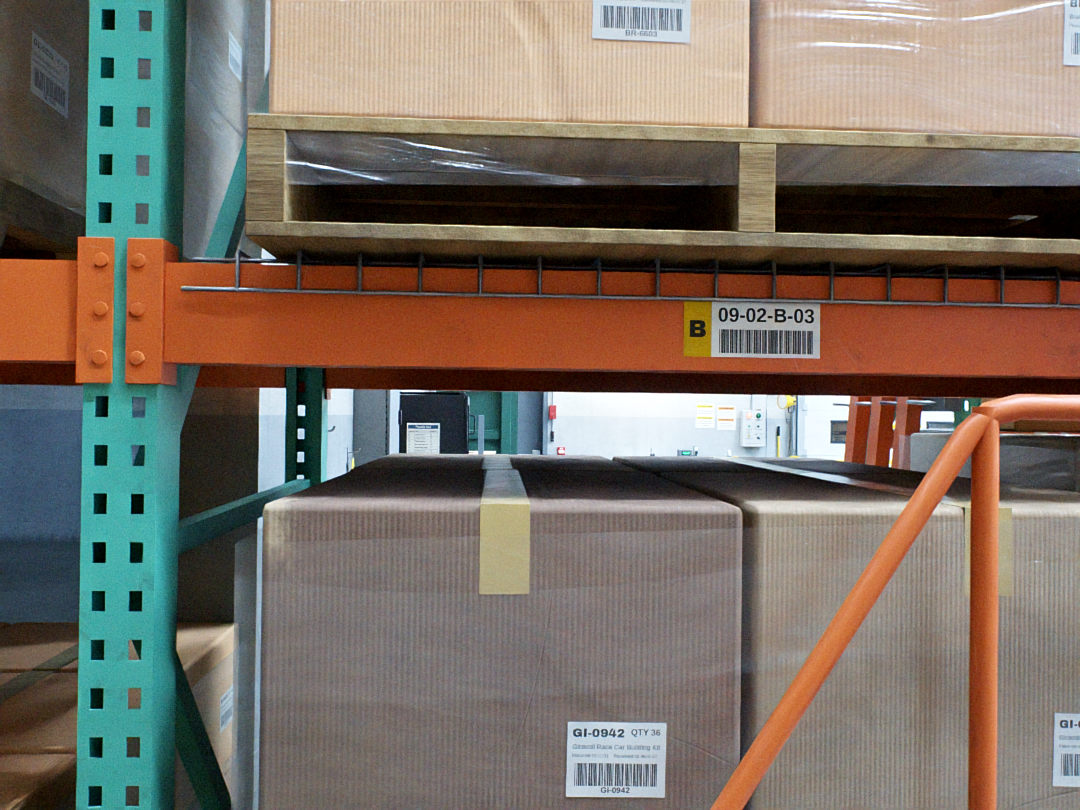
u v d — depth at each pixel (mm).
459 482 1240
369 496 1016
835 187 1156
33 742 1320
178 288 985
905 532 877
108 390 980
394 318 997
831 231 1383
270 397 2198
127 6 984
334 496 1011
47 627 2015
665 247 949
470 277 1001
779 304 1019
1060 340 1037
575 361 1007
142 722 979
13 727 1381
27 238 1153
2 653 1797
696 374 2031
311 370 2047
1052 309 1037
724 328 1015
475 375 2005
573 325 1007
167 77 1001
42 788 1176
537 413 10994
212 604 2083
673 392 2028
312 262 1020
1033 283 1036
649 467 1659
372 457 3577
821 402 10948
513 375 2010
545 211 1319
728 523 953
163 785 1017
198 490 2083
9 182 1065
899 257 990
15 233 1121
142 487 981
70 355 978
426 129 927
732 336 1016
